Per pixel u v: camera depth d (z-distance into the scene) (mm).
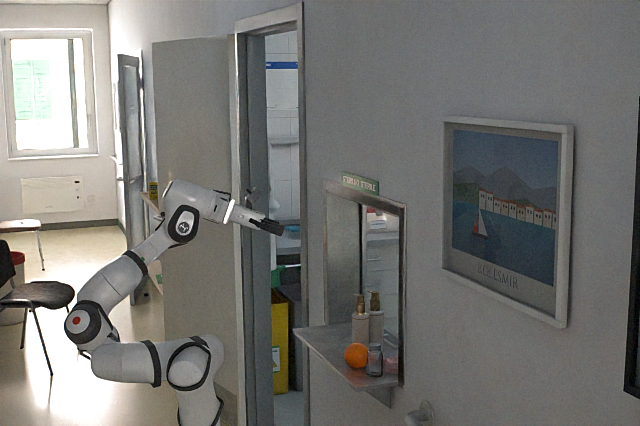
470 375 1965
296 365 4724
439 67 2008
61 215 10056
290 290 5048
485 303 1877
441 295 2082
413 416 2157
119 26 8751
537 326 1682
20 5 9514
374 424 2575
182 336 4657
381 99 2353
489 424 1894
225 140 3965
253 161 3976
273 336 4638
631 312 1367
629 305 1370
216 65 3962
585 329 1531
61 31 9897
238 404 4156
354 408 2735
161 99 4549
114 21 9213
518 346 1756
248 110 3929
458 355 2017
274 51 4949
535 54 1623
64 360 5320
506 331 1798
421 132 2126
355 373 2432
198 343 2090
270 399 4205
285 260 5186
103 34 9893
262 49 3904
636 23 1343
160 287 5551
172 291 4706
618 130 1406
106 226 10241
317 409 3117
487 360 1884
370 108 2434
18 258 6071
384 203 2372
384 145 2356
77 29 9921
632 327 1367
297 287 5061
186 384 2013
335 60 2681
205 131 4135
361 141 2518
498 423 1855
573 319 1565
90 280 2245
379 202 2406
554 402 1641
